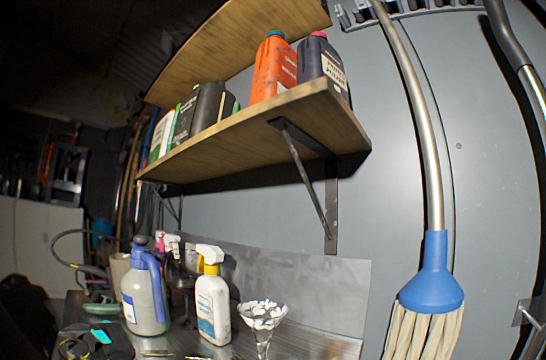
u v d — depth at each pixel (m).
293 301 0.362
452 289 0.155
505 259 0.156
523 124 0.146
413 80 0.233
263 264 0.421
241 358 0.302
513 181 0.163
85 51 1.295
